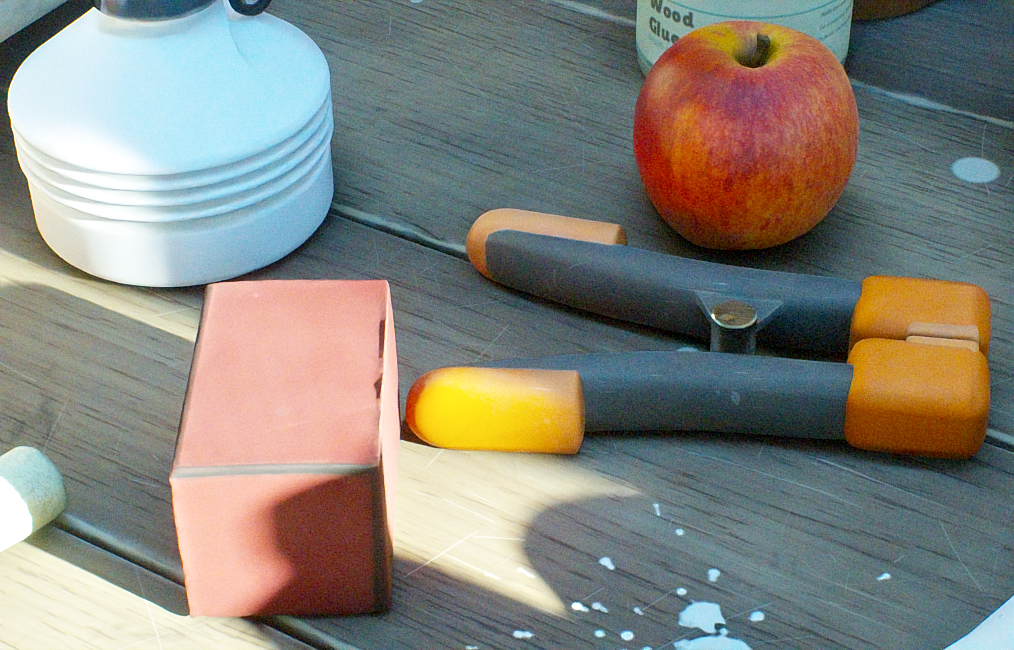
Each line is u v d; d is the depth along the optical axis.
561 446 0.538
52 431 0.554
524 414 0.532
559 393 0.529
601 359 0.540
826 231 0.627
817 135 0.579
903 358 0.533
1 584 0.504
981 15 0.740
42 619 0.494
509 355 0.579
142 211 0.584
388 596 0.490
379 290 0.518
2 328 0.592
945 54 0.717
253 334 0.503
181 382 0.570
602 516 0.523
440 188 0.650
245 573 0.484
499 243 0.592
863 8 0.732
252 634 0.489
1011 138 0.670
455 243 0.625
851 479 0.534
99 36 0.587
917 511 0.524
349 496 0.469
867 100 0.691
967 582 0.502
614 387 0.535
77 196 0.590
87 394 0.566
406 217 0.636
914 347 0.536
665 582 0.503
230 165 0.583
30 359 0.580
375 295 0.516
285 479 0.466
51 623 0.493
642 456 0.542
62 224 0.600
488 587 0.503
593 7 0.750
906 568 0.507
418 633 0.490
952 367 0.529
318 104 0.600
